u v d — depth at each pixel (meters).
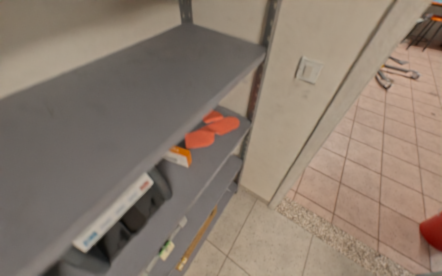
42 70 0.452
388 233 1.373
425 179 1.692
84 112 0.385
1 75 0.400
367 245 1.314
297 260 1.231
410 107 2.381
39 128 0.351
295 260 1.231
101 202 0.270
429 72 3.005
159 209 0.610
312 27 0.556
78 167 0.301
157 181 0.526
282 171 1.082
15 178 0.285
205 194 1.021
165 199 0.601
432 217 1.340
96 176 0.292
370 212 1.467
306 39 0.585
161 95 0.434
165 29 0.704
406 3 0.419
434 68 3.103
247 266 1.196
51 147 0.324
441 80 2.855
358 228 1.385
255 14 0.626
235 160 1.178
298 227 1.365
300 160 0.919
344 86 0.594
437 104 2.448
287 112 0.801
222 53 0.587
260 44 0.681
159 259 0.817
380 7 0.454
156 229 0.570
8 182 0.280
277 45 0.648
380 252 1.290
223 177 1.095
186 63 0.536
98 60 0.525
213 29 0.754
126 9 0.554
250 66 0.550
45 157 0.311
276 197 1.281
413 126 2.148
